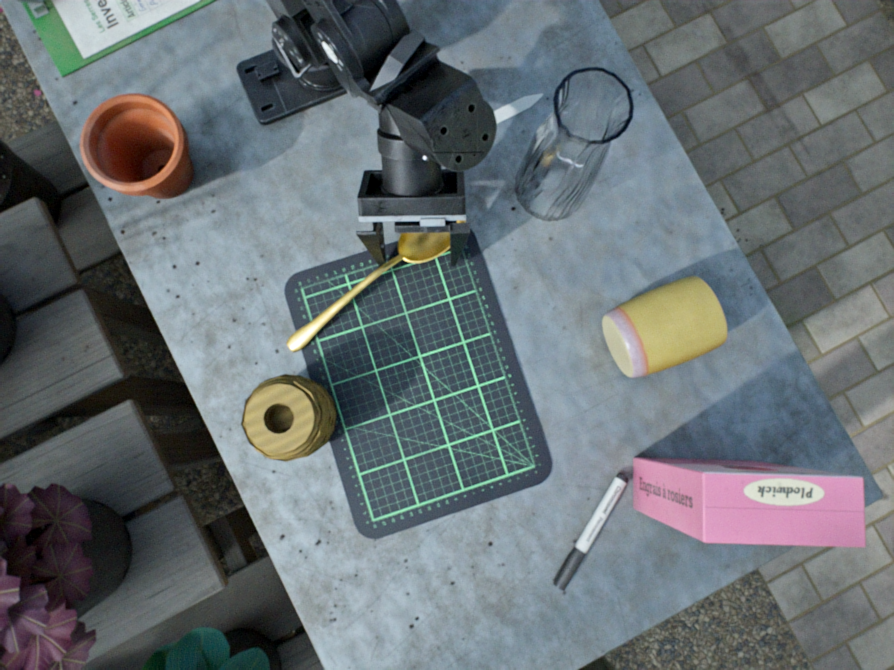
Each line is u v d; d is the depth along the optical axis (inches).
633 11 68.85
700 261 29.87
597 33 30.91
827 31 69.13
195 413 58.06
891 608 63.05
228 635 42.97
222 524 46.18
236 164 29.82
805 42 68.95
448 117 20.49
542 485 28.64
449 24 30.78
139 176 29.07
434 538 28.29
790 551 63.37
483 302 29.34
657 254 29.86
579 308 29.51
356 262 29.39
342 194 29.79
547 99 30.51
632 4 68.95
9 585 23.46
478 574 28.18
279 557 28.05
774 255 66.44
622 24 68.66
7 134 65.95
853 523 21.37
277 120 29.99
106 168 26.85
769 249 66.50
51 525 26.66
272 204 29.66
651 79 68.08
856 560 63.44
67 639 25.08
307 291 29.20
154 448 34.31
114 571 31.49
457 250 27.08
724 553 28.53
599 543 28.44
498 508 28.49
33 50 30.15
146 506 36.14
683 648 62.31
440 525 28.35
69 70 29.97
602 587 28.25
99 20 30.17
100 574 29.83
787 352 29.53
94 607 33.32
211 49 30.36
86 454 34.10
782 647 62.55
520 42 30.77
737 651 62.41
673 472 24.01
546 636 27.98
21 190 42.21
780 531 21.29
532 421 28.84
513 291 29.52
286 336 29.05
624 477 28.26
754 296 29.76
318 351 28.93
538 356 29.23
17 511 25.46
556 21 30.92
